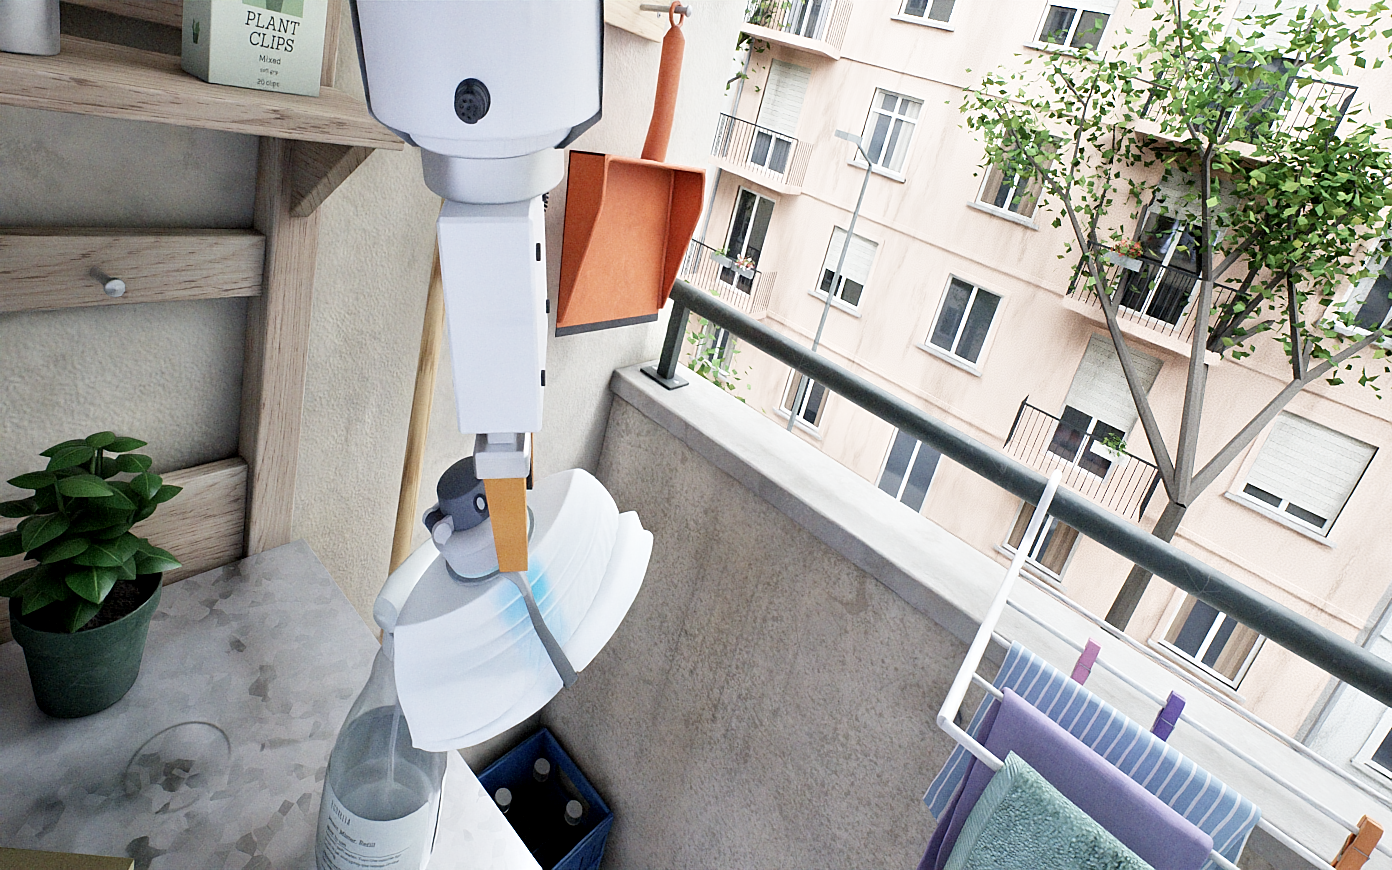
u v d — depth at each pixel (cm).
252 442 66.4
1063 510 80.7
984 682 56.2
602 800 126.5
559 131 24.9
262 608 64.1
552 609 34.9
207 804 48.7
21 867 40.5
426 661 33.0
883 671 92.2
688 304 113.1
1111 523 78.1
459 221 23.8
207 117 42.3
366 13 21.8
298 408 67.8
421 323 82.2
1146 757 55.4
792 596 100.2
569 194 85.5
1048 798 46.4
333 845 44.5
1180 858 48.2
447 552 32.6
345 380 76.6
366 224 72.0
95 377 57.5
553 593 34.9
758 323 106.3
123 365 58.8
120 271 53.1
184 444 65.1
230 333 64.9
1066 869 45.7
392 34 21.1
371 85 23.1
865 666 93.7
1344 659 67.1
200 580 64.9
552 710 136.8
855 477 106.4
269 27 47.8
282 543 71.7
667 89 87.2
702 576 110.4
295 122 46.5
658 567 116.2
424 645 32.8
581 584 36.3
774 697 103.4
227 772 50.8
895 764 92.1
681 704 115.2
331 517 81.6
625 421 118.5
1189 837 48.0
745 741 107.4
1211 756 72.5
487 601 32.9
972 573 91.0
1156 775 55.0
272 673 58.7
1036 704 60.0
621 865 127.4
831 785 98.4
